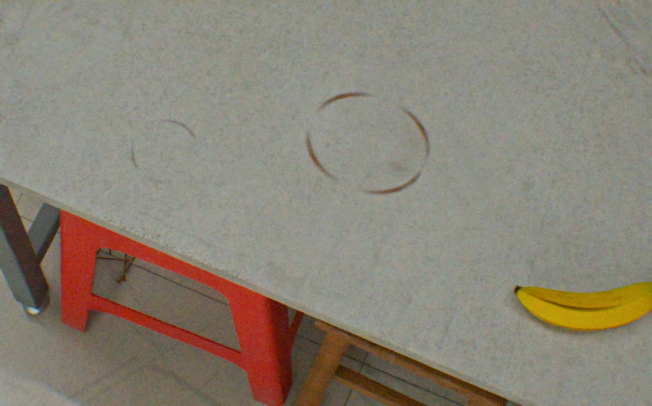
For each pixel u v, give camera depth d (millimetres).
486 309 1858
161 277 2652
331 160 1924
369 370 2594
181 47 1978
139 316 2457
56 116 1948
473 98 1950
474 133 1934
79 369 2600
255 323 2295
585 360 1835
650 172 1914
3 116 1949
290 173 1919
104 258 2659
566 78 1958
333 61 1969
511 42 1975
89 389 2588
